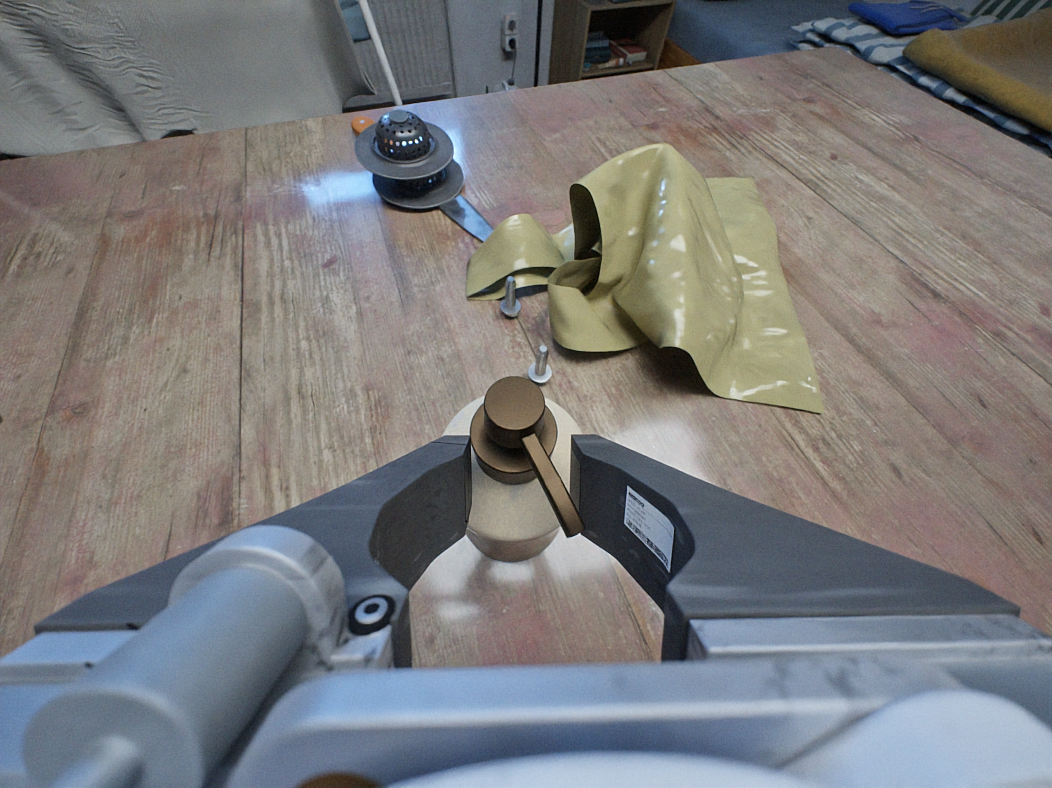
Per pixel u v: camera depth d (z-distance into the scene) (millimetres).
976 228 424
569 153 487
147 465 266
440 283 363
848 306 359
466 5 1662
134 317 334
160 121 583
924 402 306
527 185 449
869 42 1151
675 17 1675
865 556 52
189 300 345
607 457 95
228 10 517
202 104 588
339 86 655
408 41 1609
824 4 1640
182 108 583
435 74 1743
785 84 605
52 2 464
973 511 262
